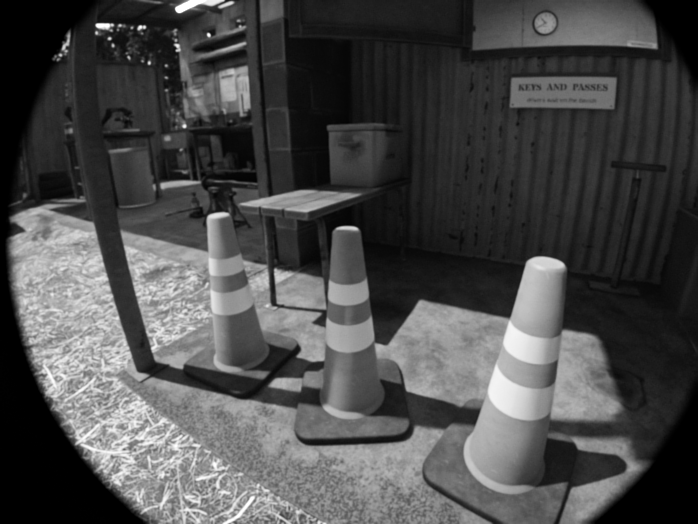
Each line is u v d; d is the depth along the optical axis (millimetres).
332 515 519
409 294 1355
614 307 1196
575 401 756
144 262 1746
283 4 1305
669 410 668
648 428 634
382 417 718
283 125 1474
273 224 1688
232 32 4800
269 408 768
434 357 958
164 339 1044
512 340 503
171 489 544
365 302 689
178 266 1686
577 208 1450
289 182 1549
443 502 539
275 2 1317
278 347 976
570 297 1295
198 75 5720
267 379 856
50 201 4063
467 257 1772
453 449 629
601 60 1246
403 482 583
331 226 1896
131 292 809
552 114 1390
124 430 669
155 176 3888
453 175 1679
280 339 1017
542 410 496
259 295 1357
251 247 1979
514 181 1551
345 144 1361
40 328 1037
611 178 1347
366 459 635
